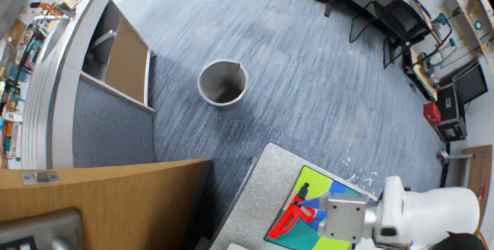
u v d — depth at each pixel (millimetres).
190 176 642
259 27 1204
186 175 584
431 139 1051
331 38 1196
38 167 216
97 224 150
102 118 565
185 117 1097
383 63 1169
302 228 301
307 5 1261
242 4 1252
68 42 285
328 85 1127
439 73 918
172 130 1085
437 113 919
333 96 1114
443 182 903
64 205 91
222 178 1039
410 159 1029
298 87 1123
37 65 294
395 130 1073
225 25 1210
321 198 223
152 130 1086
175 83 1135
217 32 1199
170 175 430
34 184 52
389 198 111
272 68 1145
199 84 823
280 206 312
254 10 1238
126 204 232
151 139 1039
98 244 143
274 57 1158
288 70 1142
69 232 79
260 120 1090
